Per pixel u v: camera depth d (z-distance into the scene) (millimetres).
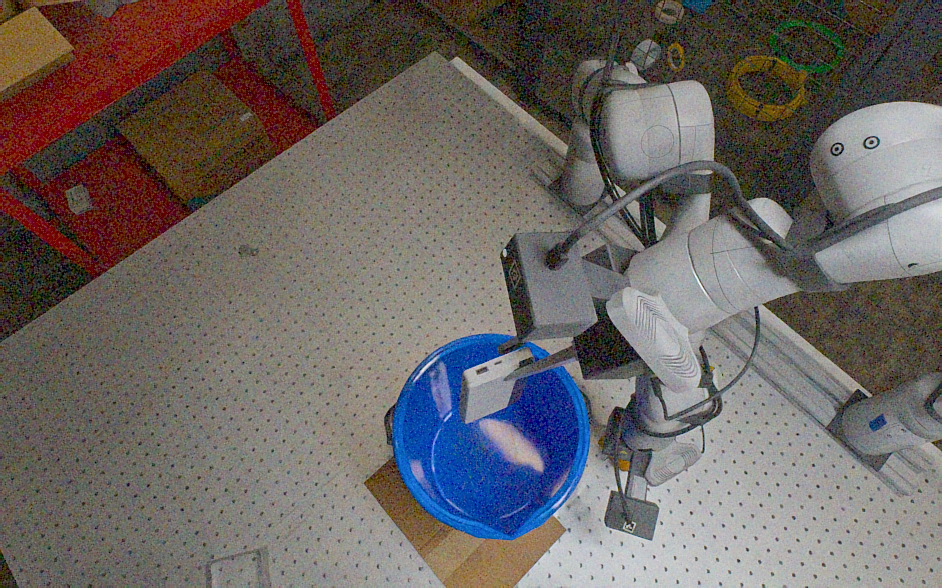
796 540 977
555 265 370
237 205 1267
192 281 1188
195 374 1102
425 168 1306
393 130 1354
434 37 2465
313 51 1617
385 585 944
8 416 1070
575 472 761
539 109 2287
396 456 770
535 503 905
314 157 1322
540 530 975
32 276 1986
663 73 2366
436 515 738
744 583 940
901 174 316
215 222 1249
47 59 1191
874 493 998
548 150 1331
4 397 1087
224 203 1270
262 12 2170
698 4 2512
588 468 1022
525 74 2162
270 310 1158
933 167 312
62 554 968
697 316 415
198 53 2087
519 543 966
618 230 1196
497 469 1011
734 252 382
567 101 2304
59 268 1998
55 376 1102
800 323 1887
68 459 1035
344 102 2312
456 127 1356
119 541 976
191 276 1193
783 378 1063
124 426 1060
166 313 1157
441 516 737
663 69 2376
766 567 950
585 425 785
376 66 2395
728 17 2506
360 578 949
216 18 1336
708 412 735
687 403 679
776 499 996
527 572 947
